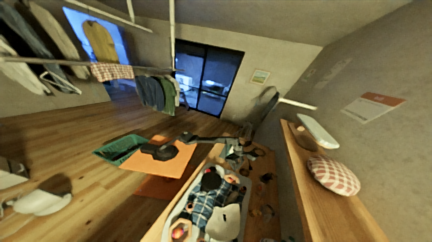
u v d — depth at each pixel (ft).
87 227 2.889
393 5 2.128
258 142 6.364
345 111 1.941
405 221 0.849
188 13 4.794
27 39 2.212
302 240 1.430
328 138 1.617
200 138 2.067
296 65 5.853
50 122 5.772
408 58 1.481
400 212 0.890
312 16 3.036
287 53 5.682
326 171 1.154
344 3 2.348
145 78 3.698
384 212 0.962
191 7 4.161
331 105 2.372
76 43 6.083
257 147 3.677
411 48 1.517
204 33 6.421
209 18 4.814
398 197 0.939
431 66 1.218
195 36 6.682
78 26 9.305
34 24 2.567
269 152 3.569
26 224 2.734
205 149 6.334
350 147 1.527
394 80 1.488
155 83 3.700
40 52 2.350
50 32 2.521
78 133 5.511
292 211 1.803
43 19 2.370
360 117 1.631
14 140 4.539
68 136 5.238
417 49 1.441
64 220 2.915
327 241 0.778
